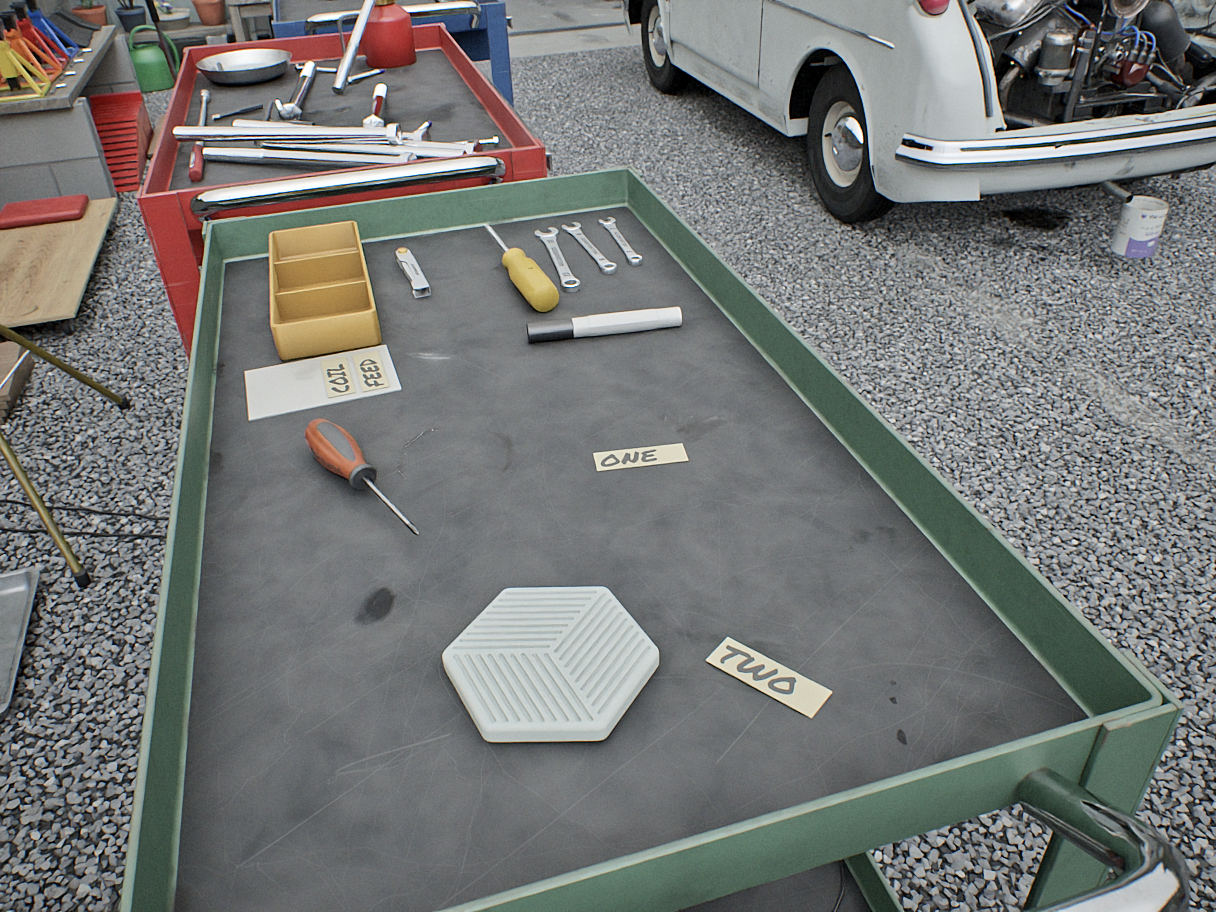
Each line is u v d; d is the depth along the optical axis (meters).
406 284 0.868
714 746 0.440
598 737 0.440
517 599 0.508
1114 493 1.913
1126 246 2.654
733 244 3.000
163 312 2.744
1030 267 2.790
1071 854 0.446
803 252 2.931
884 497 0.588
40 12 3.585
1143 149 2.523
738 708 0.457
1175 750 1.400
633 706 0.460
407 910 0.380
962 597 0.514
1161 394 2.207
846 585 0.525
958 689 0.462
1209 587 1.676
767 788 0.420
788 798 0.416
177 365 2.472
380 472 0.628
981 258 2.854
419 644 0.499
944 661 0.477
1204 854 1.271
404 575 0.544
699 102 4.359
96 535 1.900
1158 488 1.921
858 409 0.611
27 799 1.399
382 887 0.388
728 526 0.570
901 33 2.475
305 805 0.421
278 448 0.655
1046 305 2.590
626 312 0.773
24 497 2.023
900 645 0.487
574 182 0.985
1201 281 2.686
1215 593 1.664
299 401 0.703
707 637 0.496
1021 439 2.073
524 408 0.687
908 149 2.516
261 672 0.487
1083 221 3.065
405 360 0.751
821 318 2.568
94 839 1.341
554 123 4.162
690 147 3.825
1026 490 1.927
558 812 0.414
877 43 2.584
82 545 1.881
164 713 0.434
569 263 0.894
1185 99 2.654
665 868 0.359
